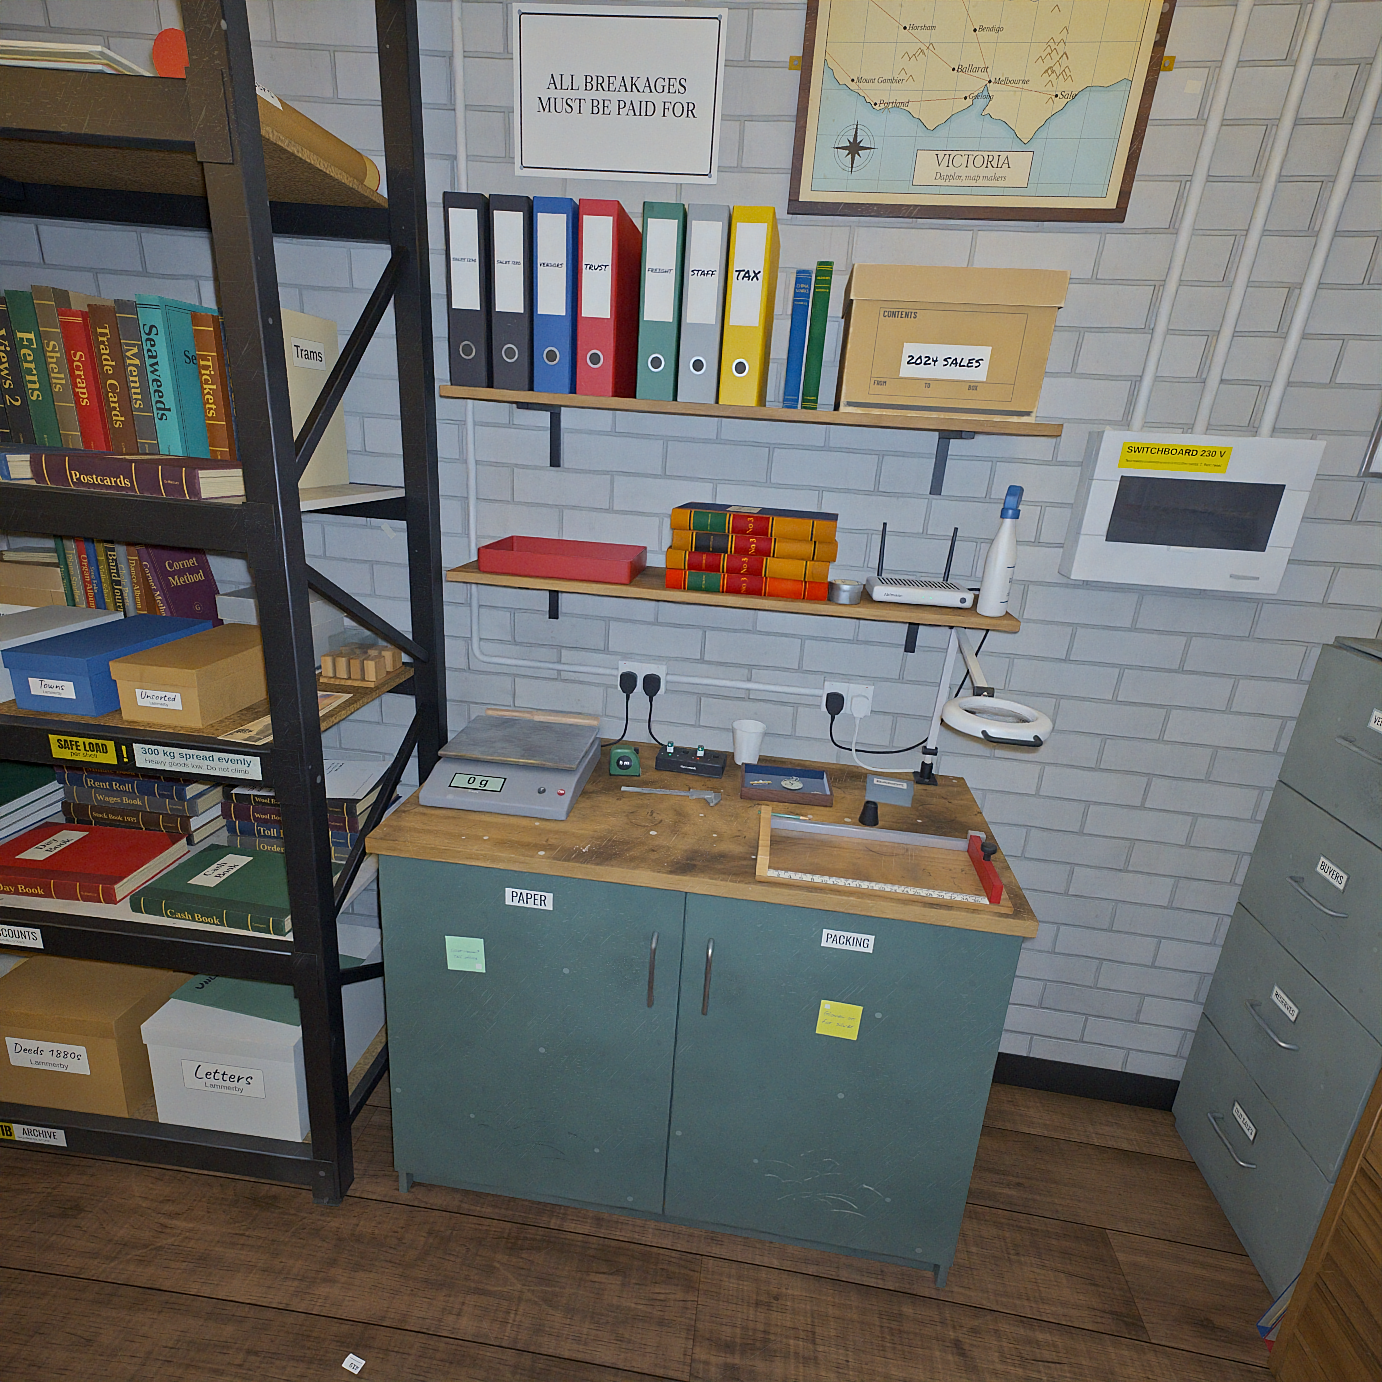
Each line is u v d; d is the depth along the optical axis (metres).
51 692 1.517
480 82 1.612
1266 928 1.771
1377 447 1.600
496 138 1.637
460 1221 1.713
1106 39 1.461
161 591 1.796
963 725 1.301
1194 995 2.029
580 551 1.840
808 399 1.488
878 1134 1.531
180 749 1.443
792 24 1.519
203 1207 1.717
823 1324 1.569
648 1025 1.522
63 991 1.791
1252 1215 1.745
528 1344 1.503
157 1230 1.669
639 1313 1.564
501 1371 1.460
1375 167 1.481
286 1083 1.710
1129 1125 2.081
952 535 1.760
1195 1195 1.905
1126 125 1.494
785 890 1.373
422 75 1.621
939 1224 1.577
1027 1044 2.135
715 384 1.457
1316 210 1.509
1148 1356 1.567
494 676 2.004
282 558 1.301
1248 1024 1.804
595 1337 1.520
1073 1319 1.617
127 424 1.601
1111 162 1.513
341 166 1.494
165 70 1.151
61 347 1.572
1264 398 1.608
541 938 1.492
